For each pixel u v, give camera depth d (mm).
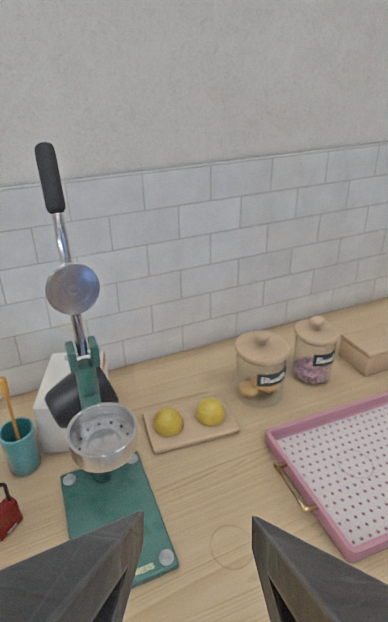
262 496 654
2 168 712
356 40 849
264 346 814
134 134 767
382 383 877
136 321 929
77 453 470
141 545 122
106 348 930
